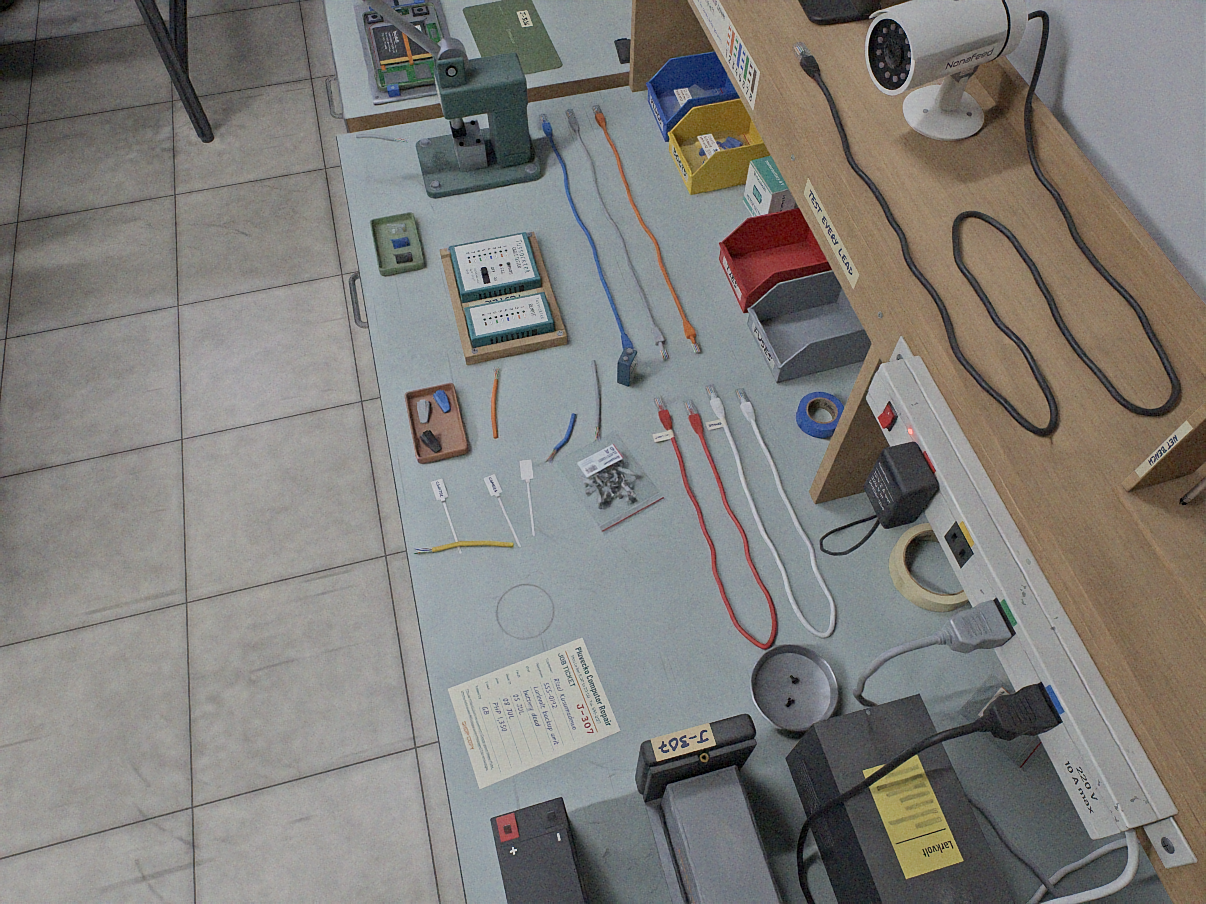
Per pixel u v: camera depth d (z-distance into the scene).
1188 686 0.534
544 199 1.283
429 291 1.192
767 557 0.992
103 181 2.413
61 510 1.893
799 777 0.841
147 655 1.730
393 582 1.811
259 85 2.625
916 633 0.947
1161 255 0.676
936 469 0.646
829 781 0.757
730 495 1.032
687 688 0.915
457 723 0.896
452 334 1.154
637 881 0.822
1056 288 0.698
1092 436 0.627
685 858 0.758
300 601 1.789
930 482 0.643
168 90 2.612
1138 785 0.532
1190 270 0.700
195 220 2.338
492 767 0.873
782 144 0.866
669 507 1.024
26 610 1.776
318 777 1.613
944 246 0.721
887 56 0.716
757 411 1.093
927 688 0.916
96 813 1.580
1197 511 0.589
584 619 0.953
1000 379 0.652
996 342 0.670
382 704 1.682
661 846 0.830
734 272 1.165
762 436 1.075
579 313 1.173
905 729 0.763
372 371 2.086
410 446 1.065
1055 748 0.576
